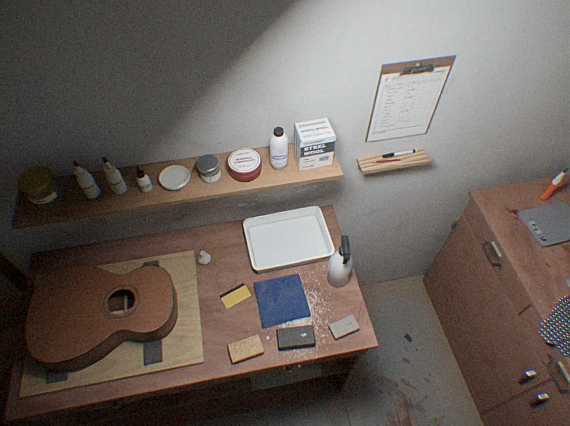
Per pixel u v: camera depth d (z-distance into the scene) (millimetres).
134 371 1380
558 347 1432
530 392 1649
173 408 2083
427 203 1937
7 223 1502
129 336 1404
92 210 1274
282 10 1060
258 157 1330
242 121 1329
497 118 1551
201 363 1409
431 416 2138
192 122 1294
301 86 1262
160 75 1142
